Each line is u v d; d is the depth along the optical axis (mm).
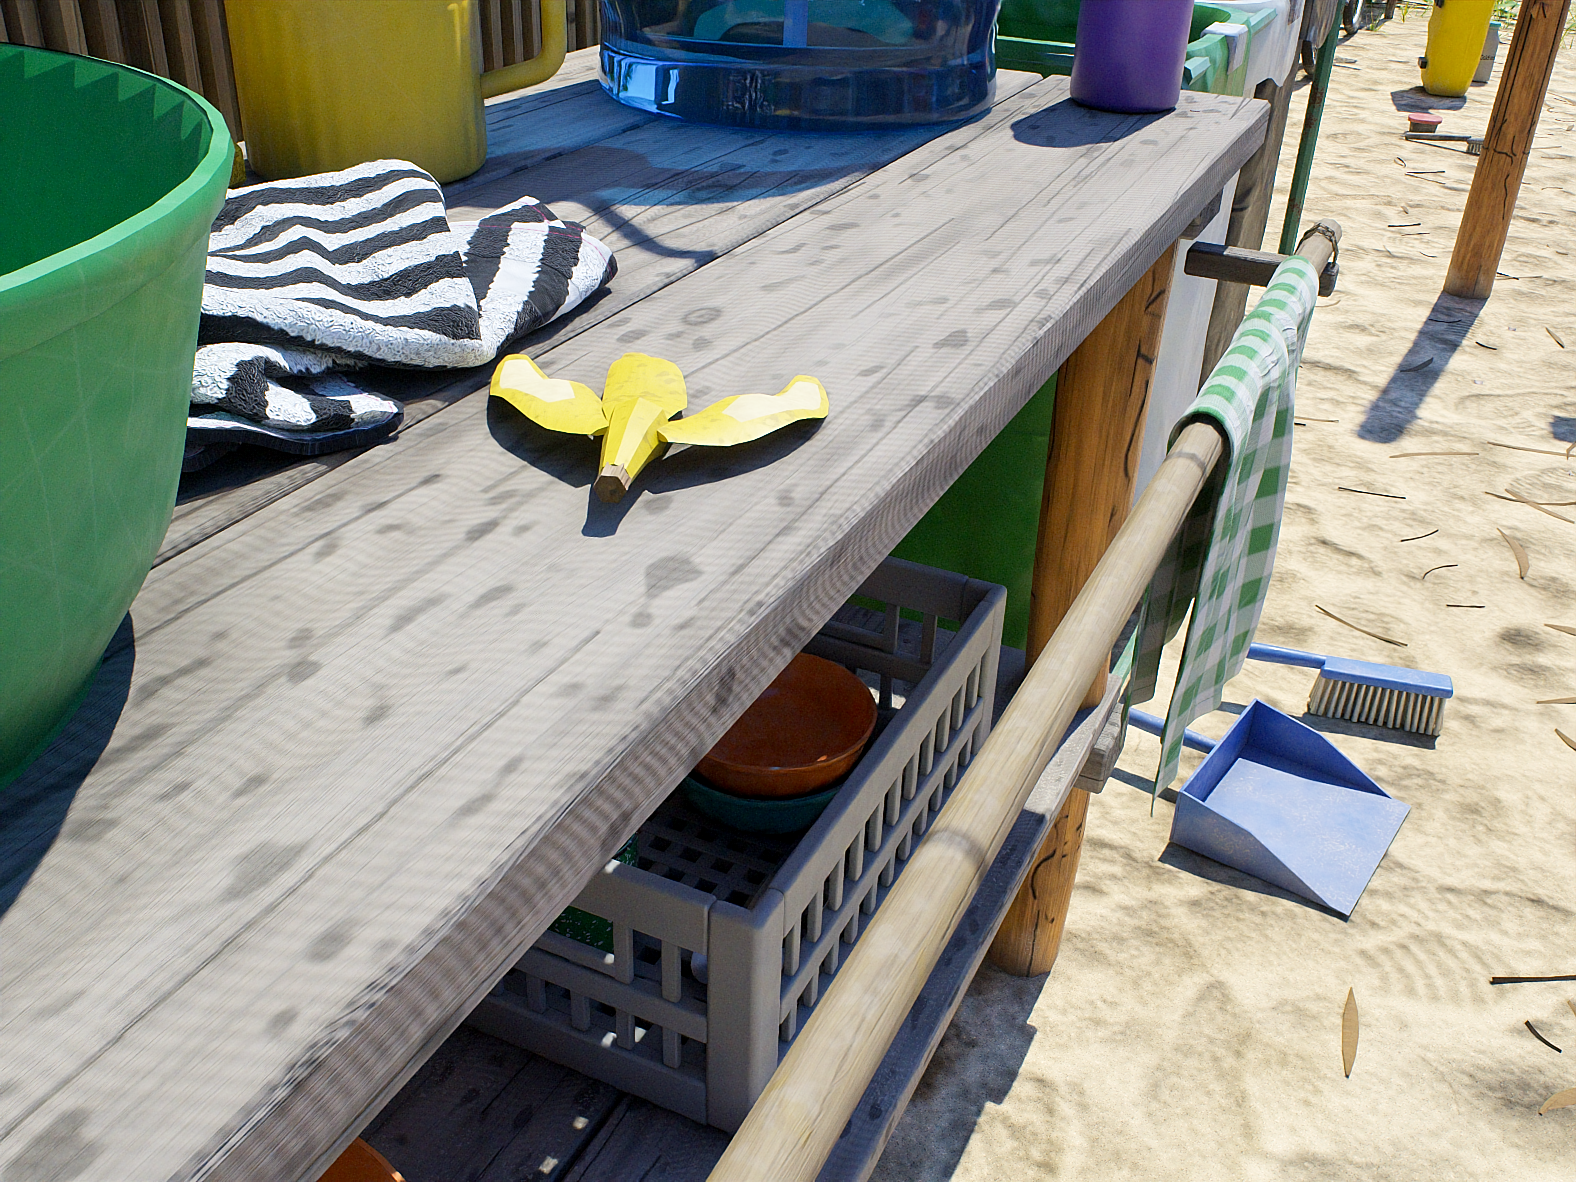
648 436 466
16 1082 260
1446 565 2120
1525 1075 1302
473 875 311
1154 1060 1300
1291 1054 1312
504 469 483
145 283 286
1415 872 1537
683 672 381
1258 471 829
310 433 489
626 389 524
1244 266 1032
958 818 445
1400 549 2164
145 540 332
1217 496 939
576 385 510
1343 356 2863
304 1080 267
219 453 465
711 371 563
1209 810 1519
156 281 293
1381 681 1736
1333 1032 1338
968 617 1024
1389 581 2078
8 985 280
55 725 347
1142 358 1087
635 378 531
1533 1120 1260
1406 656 1905
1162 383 1688
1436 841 1583
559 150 858
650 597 414
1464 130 4685
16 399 260
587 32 1238
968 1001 1354
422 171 624
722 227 732
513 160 831
